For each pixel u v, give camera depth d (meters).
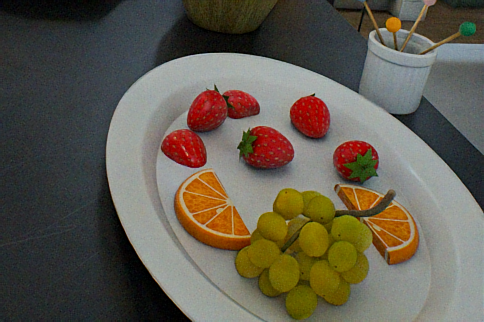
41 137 0.492
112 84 0.580
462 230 0.416
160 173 0.457
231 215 0.414
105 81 0.583
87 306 0.353
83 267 0.378
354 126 0.532
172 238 0.382
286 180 0.468
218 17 0.696
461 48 2.638
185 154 0.469
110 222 0.415
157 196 0.428
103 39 0.663
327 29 0.763
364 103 0.553
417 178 0.469
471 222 0.423
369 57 0.596
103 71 0.600
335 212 0.376
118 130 0.469
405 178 0.476
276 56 0.677
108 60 0.621
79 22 0.694
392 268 0.399
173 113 0.525
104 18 0.712
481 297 0.363
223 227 0.402
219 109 0.502
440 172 0.472
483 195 0.494
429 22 3.544
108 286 0.367
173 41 0.679
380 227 0.421
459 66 2.469
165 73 0.559
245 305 0.357
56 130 0.503
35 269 0.372
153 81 0.544
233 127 0.525
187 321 0.352
